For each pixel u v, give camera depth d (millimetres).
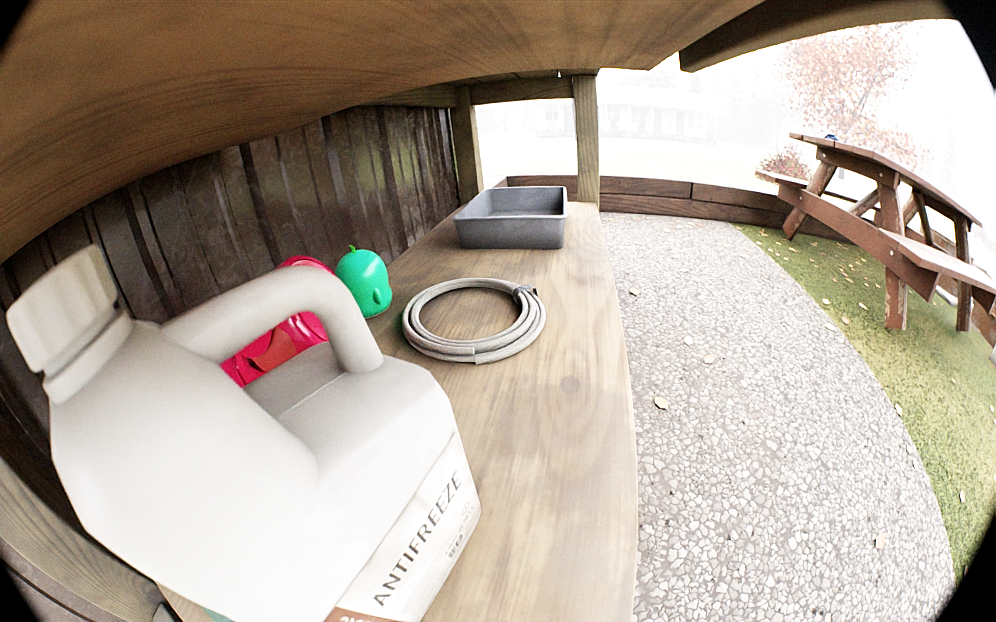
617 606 158
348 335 156
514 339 468
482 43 163
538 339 475
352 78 194
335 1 70
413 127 936
